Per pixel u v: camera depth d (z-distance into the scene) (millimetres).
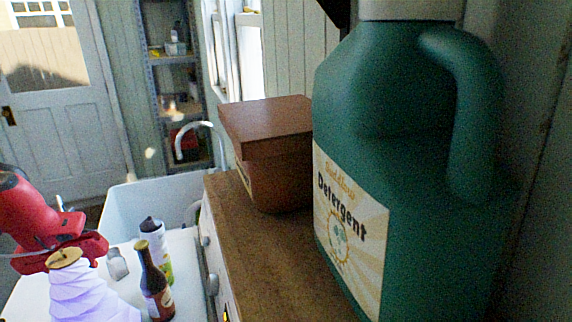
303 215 403
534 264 233
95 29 2708
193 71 3008
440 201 187
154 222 847
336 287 298
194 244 1087
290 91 665
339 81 240
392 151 218
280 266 324
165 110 2541
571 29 189
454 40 178
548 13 197
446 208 183
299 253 341
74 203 3108
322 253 323
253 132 357
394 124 227
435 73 222
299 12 555
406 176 201
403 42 204
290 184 388
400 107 224
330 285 300
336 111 248
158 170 3345
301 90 607
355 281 253
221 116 441
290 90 664
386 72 211
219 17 1326
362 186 219
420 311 210
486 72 166
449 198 189
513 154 234
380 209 203
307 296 289
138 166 3254
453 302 214
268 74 794
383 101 219
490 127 171
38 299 884
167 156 2538
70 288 638
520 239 240
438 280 200
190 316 828
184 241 1101
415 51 207
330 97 256
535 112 215
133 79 2962
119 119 3023
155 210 1745
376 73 213
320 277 310
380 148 220
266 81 821
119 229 1594
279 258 335
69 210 823
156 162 3308
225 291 780
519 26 215
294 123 382
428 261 194
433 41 190
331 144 260
